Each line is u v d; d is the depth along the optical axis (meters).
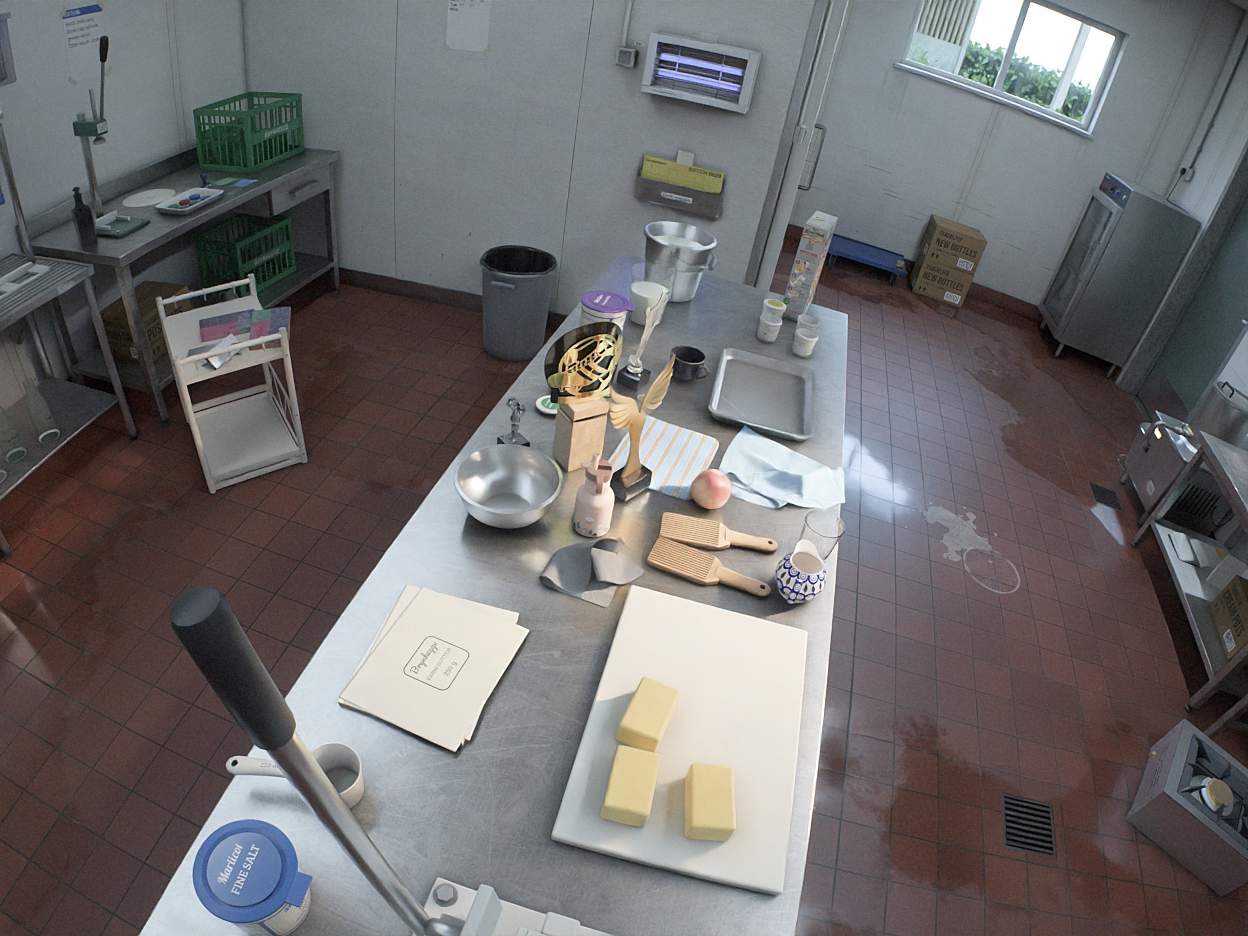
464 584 1.200
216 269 3.264
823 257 2.093
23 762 1.554
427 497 1.336
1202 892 1.834
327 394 2.935
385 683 1.026
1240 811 1.895
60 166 2.134
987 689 2.344
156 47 2.317
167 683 1.843
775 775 1.014
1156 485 3.156
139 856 1.481
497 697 1.055
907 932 1.693
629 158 2.917
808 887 1.760
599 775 0.973
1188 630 2.764
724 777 0.951
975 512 3.082
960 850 1.887
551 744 1.015
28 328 2.283
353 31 2.706
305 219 3.456
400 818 0.893
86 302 2.550
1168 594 2.924
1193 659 2.631
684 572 1.286
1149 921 1.754
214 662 0.311
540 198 3.137
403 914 0.558
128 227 2.199
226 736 1.774
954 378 4.036
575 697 1.079
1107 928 1.734
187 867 0.777
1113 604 2.796
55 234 2.153
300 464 2.594
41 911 1.306
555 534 1.321
